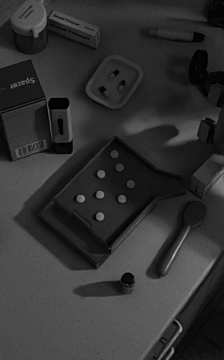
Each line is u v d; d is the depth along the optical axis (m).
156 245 1.219
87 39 1.353
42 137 1.247
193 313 1.769
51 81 1.350
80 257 1.214
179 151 1.286
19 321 1.175
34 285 1.198
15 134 1.208
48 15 1.355
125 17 1.401
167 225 1.232
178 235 1.210
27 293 1.193
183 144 1.291
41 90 1.146
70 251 1.219
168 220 1.236
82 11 1.409
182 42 1.375
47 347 1.158
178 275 1.198
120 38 1.383
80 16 1.405
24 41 1.340
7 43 1.385
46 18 1.323
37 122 1.198
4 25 1.402
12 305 1.186
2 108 1.136
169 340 1.227
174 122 1.309
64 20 1.349
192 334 2.056
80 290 1.192
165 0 1.414
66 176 1.273
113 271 1.203
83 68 1.359
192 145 1.290
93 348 1.155
